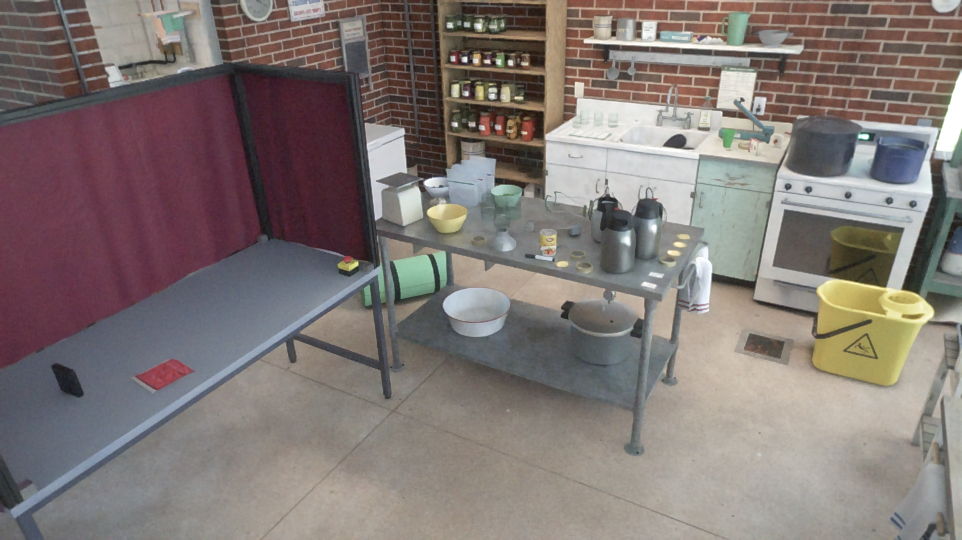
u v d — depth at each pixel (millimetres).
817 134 3547
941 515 1805
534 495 2828
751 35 4185
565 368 3215
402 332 3552
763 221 4058
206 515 2787
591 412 3300
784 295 4032
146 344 2554
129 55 7088
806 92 4162
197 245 3077
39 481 1918
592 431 3175
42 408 2220
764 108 4328
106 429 2114
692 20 4321
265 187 3301
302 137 3011
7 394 2296
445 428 3228
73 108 2408
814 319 3638
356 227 3074
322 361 3770
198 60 6950
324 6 4949
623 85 4742
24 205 2379
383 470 2988
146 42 7222
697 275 2807
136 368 2412
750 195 4030
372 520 2735
